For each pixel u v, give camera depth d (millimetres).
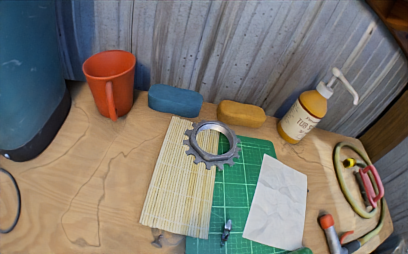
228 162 327
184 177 294
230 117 403
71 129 286
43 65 179
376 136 550
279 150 422
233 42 393
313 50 389
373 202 338
